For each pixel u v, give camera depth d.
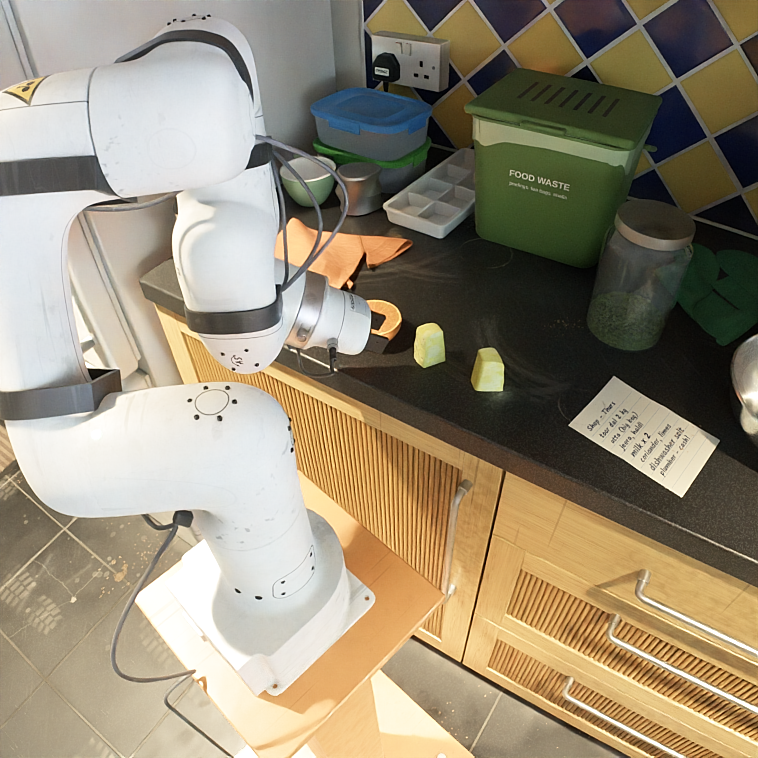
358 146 0.968
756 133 0.808
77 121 0.296
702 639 0.657
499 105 0.753
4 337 0.312
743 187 0.870
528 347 0.732
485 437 0.635
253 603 0.462
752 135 0.813
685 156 0.893
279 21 0.953
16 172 0.297
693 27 0.768
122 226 0.857
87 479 0.330
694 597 0.617
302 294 0.552
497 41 0.946
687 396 0.668
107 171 0.314
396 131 0.917
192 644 0.516
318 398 0.799
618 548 0.639
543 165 0.763
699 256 0.863
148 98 0.299
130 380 1.011
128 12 0.718
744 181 0.863
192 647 0.514
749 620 0.588
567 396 0.673
